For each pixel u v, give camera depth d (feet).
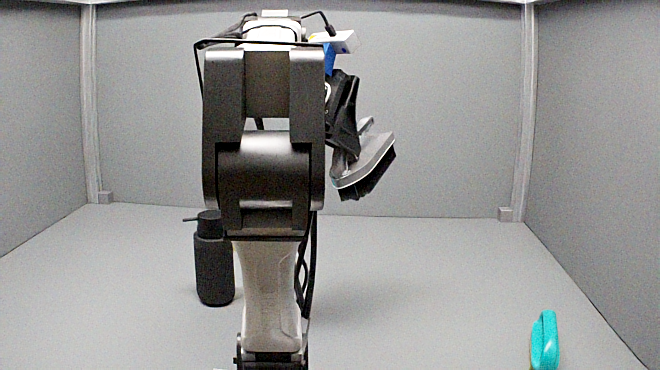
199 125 4.599
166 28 4.455
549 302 2.746
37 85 3.756
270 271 1.353
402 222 4.411
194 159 4.668
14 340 2.159
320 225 4.342
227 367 2.236
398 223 4.386
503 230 4.120
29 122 3.665
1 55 3.177
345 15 4.266
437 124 4.360
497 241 3.871
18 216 3.494
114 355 2.223
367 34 4.277
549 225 3.639
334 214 4.622
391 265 3.492
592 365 1.984
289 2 4.295
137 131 4.680
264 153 1.167
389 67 4.312
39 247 3.502
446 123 4.349
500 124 4.293
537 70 4.036
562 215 3.376
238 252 1.321
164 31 4.463
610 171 2.595
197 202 4.749
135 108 4.638
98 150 4.747
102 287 2.976
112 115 4.679
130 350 2.294
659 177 1.987
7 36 3.226
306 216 1.219
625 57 2.363
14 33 3.319
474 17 4.137
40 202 3.852
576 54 3.136
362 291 3.096
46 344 2.195
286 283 1.398
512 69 4.184
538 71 4.010
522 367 2.100
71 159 4.417
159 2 4.414
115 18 4.488
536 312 2.645
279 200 1.186
